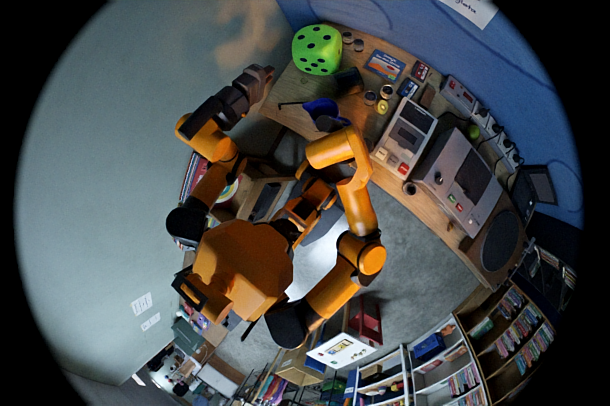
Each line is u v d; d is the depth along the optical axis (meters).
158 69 0.305
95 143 0.248
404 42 0.344
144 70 0.261
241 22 0.385
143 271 0.789
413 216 1.286
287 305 0.383
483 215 0.352
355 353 1.213
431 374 0.977
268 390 1.357
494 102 0.236
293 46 0.392
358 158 0.294
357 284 0.359
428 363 1.036
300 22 0.510
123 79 0.215
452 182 0.380
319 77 0.533
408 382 1.037
